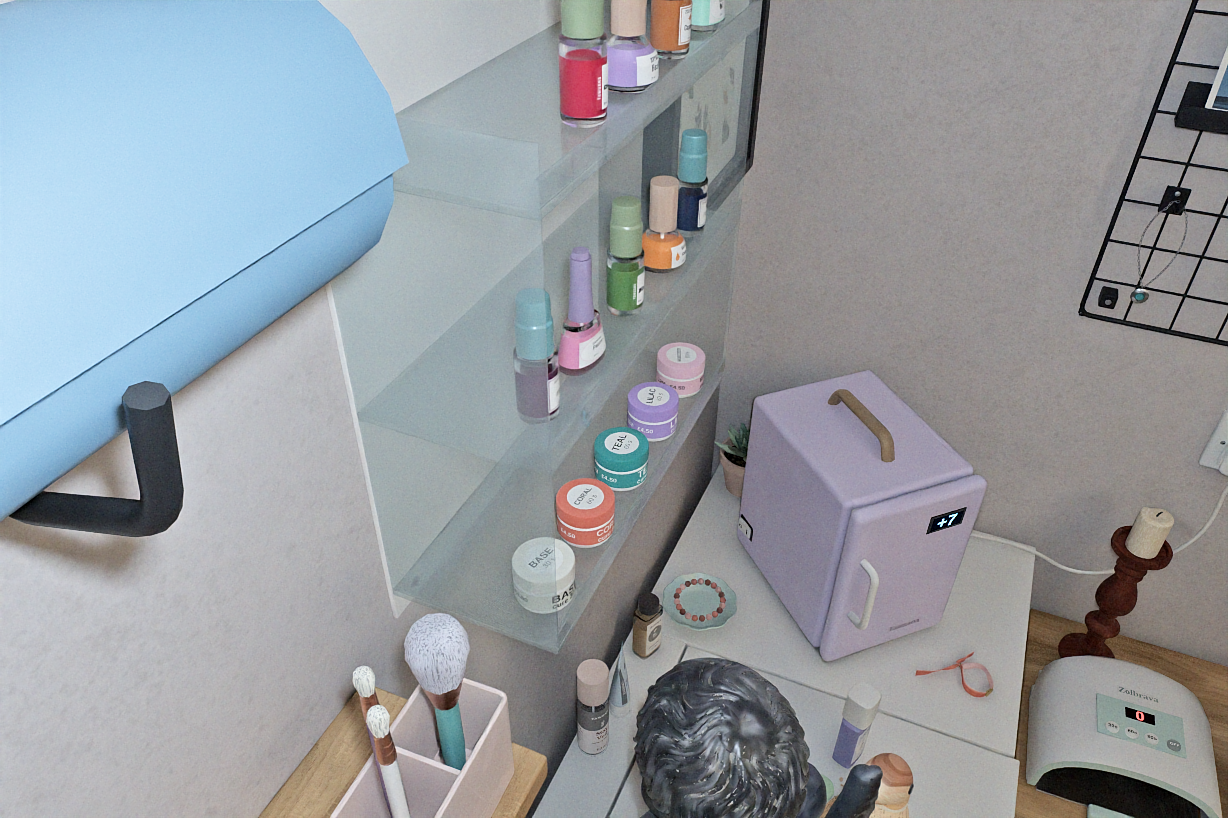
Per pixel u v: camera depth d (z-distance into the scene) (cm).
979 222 113.7
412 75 50.1
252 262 24.8
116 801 43.8
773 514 120.8
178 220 22.6
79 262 20.4
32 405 20.6
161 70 23.4
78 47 22.3
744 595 126.7
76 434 22.4
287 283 27.9
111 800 43.4
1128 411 119.8
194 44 24.4
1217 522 123.7
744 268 130.3
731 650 119.4
